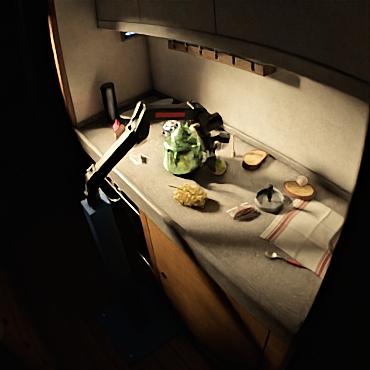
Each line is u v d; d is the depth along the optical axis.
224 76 1.503
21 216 2.696
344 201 1.173
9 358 0.918
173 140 1.365
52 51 1.649
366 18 0.517
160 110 1.148
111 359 1.634
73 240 2.426
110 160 1.165
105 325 1.814
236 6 0.830
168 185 1.358
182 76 1.785
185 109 1.192
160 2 1.103
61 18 1.472
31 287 2.059
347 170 1.128
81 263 2.238
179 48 1.539
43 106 2.627
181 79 1.807
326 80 0.704
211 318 1.287
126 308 1.616
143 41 1.905
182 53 1.686
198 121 1.238
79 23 1.564
